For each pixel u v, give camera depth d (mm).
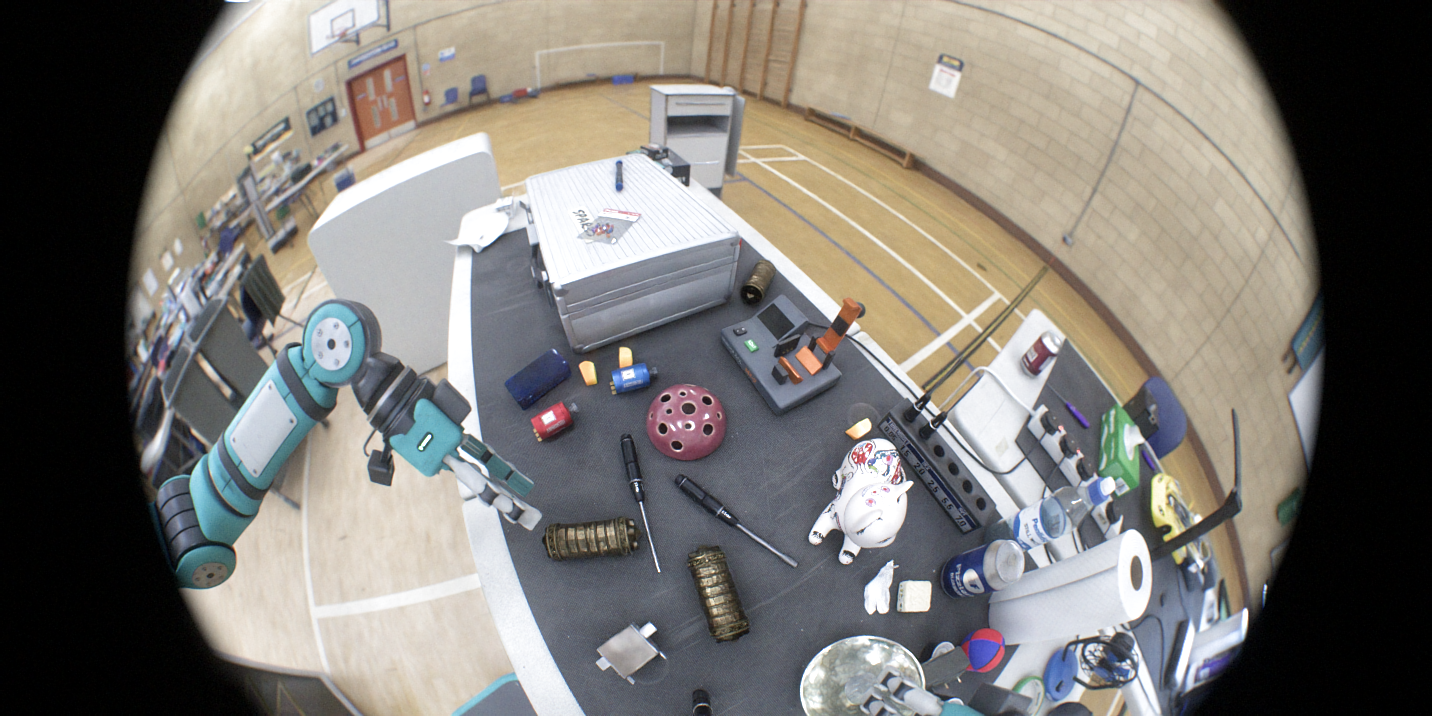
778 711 227
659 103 1776
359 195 692
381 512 780
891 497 301
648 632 275
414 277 971
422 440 191
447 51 4459
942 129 3690
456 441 214
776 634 296
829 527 374
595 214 556
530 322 568
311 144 3206
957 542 371
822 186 3072
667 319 589
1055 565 236
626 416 473
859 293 1961
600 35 6398
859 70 4337
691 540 368
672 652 273
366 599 525
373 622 479
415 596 631
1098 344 2096
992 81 2696
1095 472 436
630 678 237
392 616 537
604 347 551
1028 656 223
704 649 279
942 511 406
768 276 665
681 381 524
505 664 590
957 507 381
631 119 4316
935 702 116
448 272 1069
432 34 3875
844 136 4975
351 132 3988
